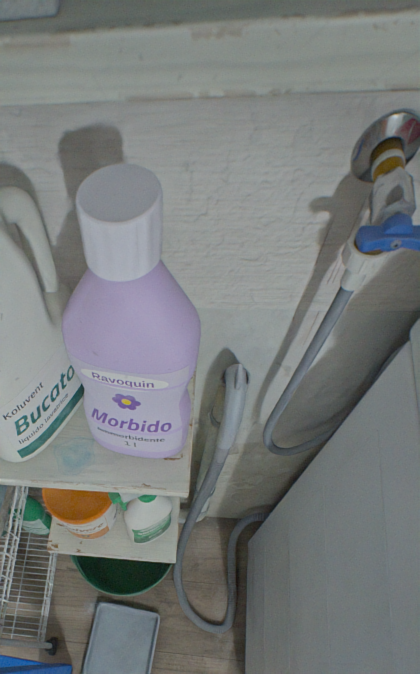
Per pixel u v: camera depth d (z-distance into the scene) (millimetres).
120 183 236
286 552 791
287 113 320
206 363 601
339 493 564
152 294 277
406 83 128
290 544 774
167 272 285
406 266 428
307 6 119
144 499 632
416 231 303
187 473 468
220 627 1124
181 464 471
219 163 356
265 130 331
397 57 122
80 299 296
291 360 576
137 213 228
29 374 385
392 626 412
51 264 382
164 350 308
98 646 1157
